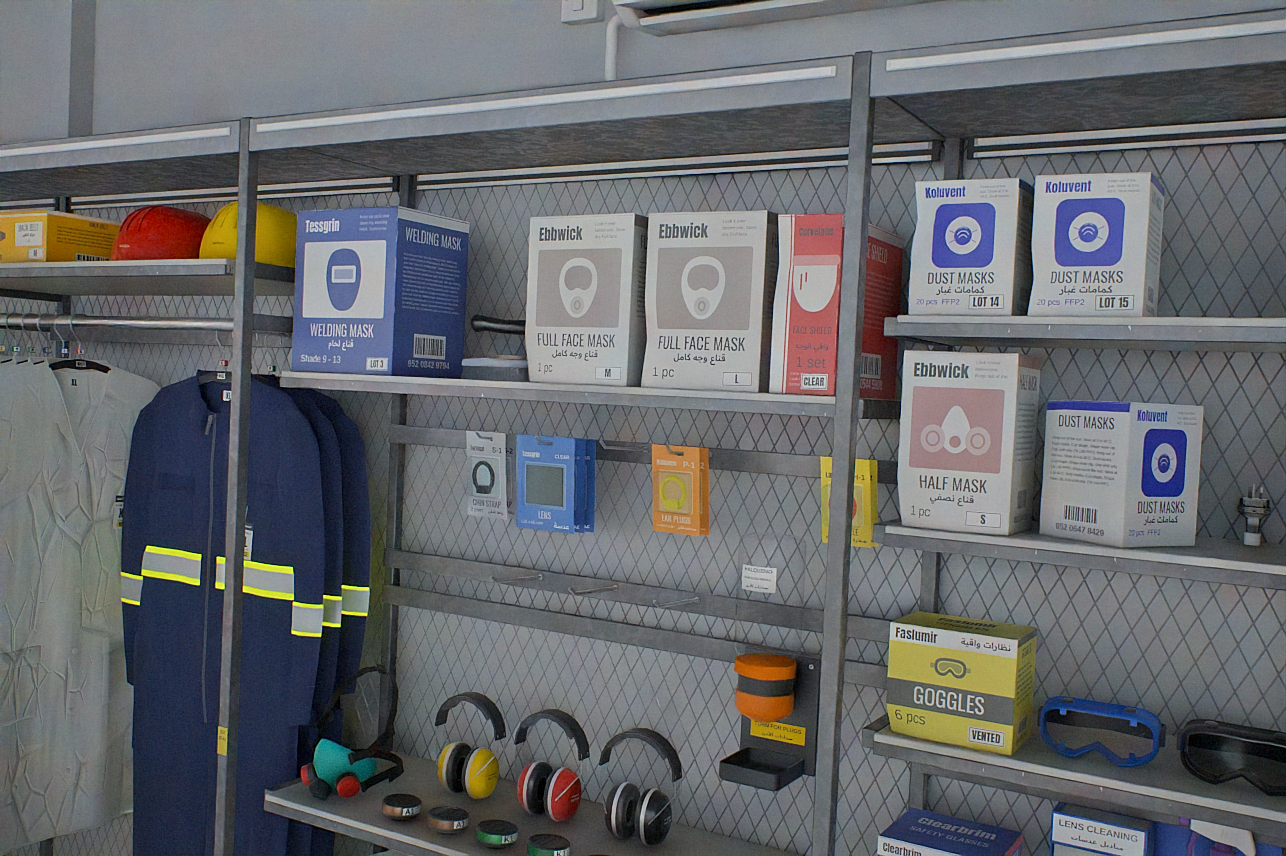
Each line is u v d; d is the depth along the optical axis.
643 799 2.084
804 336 1.722
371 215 2.144
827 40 2.162
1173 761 1.654
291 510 2.384
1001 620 1.942
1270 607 1.747
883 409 1.761
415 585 2.570
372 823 2.144
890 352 1.900
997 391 1.641
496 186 2.410
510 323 2.081
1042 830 1.885
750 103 1.646
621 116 1.751
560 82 2.457
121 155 2.327
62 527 2.586
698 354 1.813
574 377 1.919
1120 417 1.570
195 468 2.519
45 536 2.559
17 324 2.716
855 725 2.069
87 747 2.668
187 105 3.034
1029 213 1.694
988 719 1.656
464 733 2.467
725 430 2.159
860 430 2.061
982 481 1.652
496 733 2.257
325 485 2.415
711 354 1.802
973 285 1.662
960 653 1.675
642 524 2.283
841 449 1.583
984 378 1.650
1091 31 1.421
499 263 2.452
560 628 2.286
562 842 2.010
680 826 2.201
